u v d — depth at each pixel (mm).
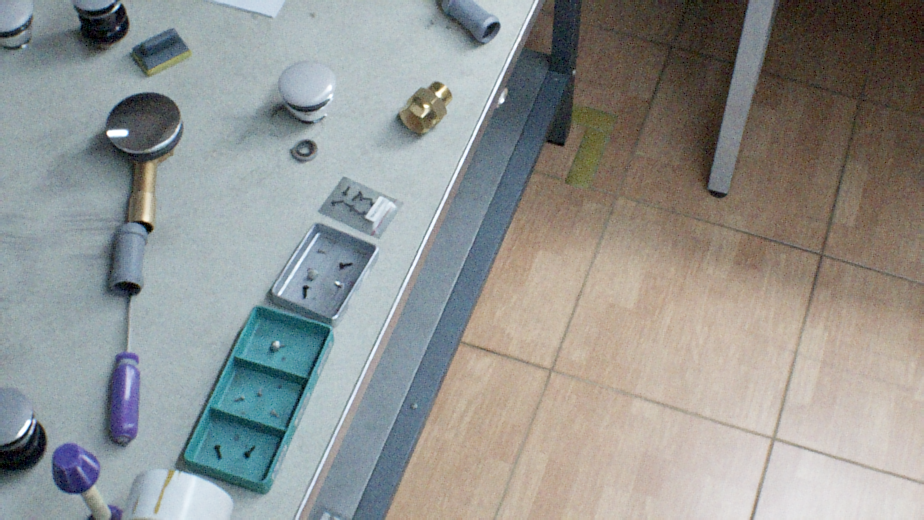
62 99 1770
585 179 2705
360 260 1630
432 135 1747
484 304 2535
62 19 1852
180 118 1691
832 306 2546
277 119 1757
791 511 2304
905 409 2421
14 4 1780
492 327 2507
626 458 2359
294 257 1610
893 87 2865
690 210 2669
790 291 2564
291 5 1874
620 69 2876
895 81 2875
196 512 1344
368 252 1636
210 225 1659
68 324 1573
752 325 2519
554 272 2579
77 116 1754
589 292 2555
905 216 2670
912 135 2790
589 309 2533
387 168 1715
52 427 1495
